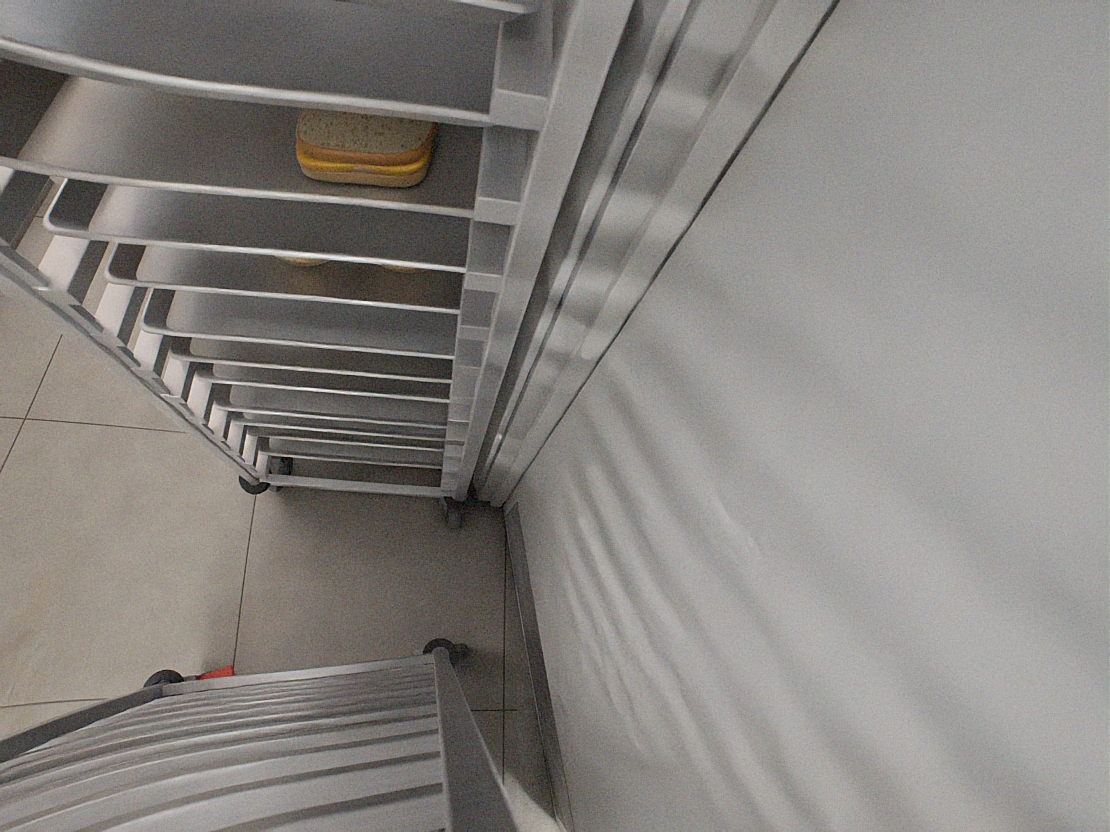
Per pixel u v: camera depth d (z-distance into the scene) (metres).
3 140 0.343
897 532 0.217
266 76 0.326
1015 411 0.164
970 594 0.182
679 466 0.418
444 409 0.869
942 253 0.186
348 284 0.552
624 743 0.580
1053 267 0.149
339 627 1.097
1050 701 0.158
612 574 0.583
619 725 0.594
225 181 0.380
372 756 0.368
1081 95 0.140
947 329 0.188
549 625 0.909
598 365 0.576
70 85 0.381
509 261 0.381
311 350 0.684
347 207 0.492
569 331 0.534
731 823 0.358
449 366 0.722
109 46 0.306
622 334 0.506
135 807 0.321
